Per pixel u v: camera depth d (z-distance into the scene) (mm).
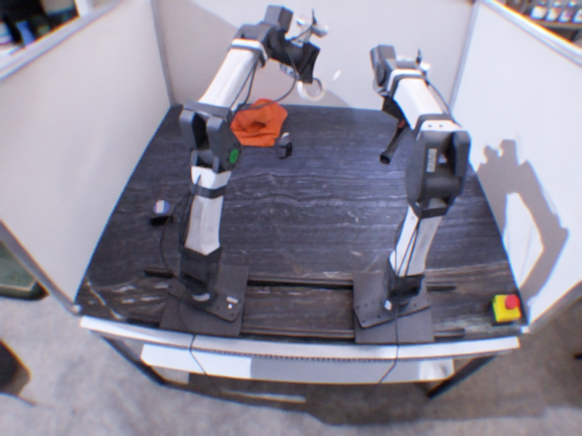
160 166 1214
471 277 896
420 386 1376
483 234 1001
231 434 1248
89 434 1183
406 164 1222
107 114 976
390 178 1169
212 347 777
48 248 730
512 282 876
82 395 1300
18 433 1165
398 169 1202
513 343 751
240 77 615
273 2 1146
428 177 527
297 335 779
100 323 801
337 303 856
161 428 1242
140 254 952
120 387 1353
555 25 1585
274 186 1139
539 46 730
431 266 926
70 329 1527
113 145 1038
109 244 973
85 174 890
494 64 990
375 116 1437
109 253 951
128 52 1039
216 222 725
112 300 847
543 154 758
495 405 1267
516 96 876
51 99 691
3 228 557
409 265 679
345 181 1157
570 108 637
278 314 837
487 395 1306
